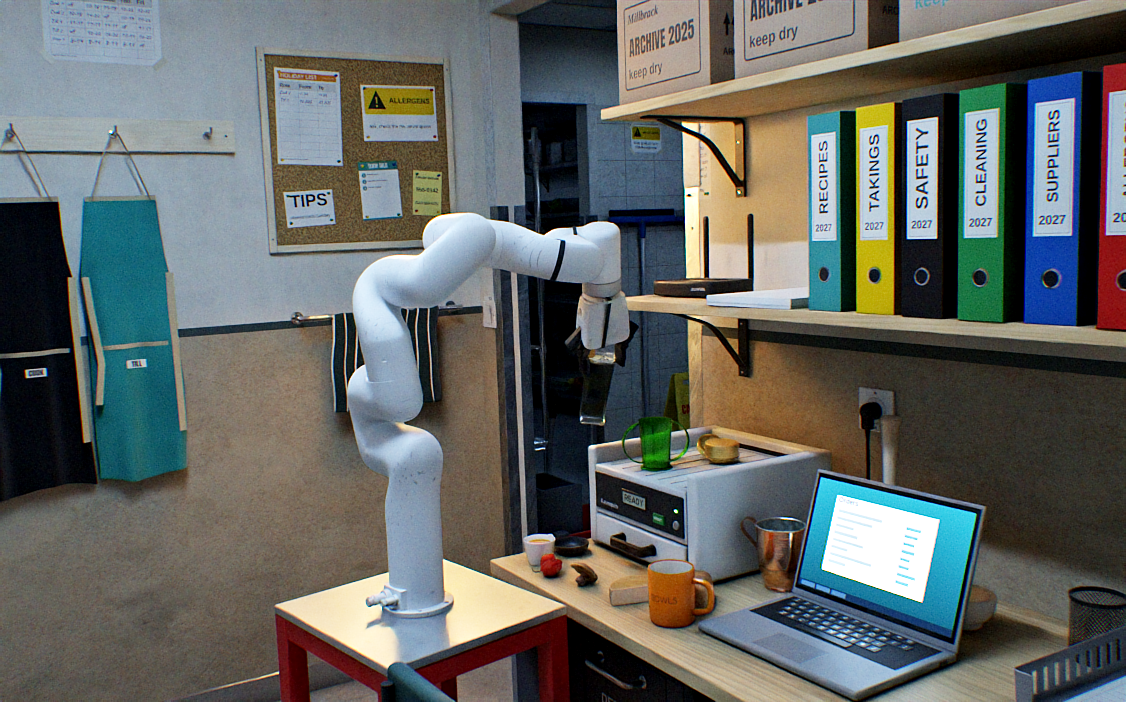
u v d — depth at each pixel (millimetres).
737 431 2238
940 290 1446
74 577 2811
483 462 3440
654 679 1877
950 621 1530
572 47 5416
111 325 2753
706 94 1842
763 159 2170
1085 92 1251
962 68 1600
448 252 1626
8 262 2620
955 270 1454
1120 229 1216
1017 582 1734
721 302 1853
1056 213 1290
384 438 1721
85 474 2773
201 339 2934
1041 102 1294
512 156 3234
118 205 2744
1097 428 1587
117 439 2793
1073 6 1243
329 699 3129
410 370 1674
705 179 2337
